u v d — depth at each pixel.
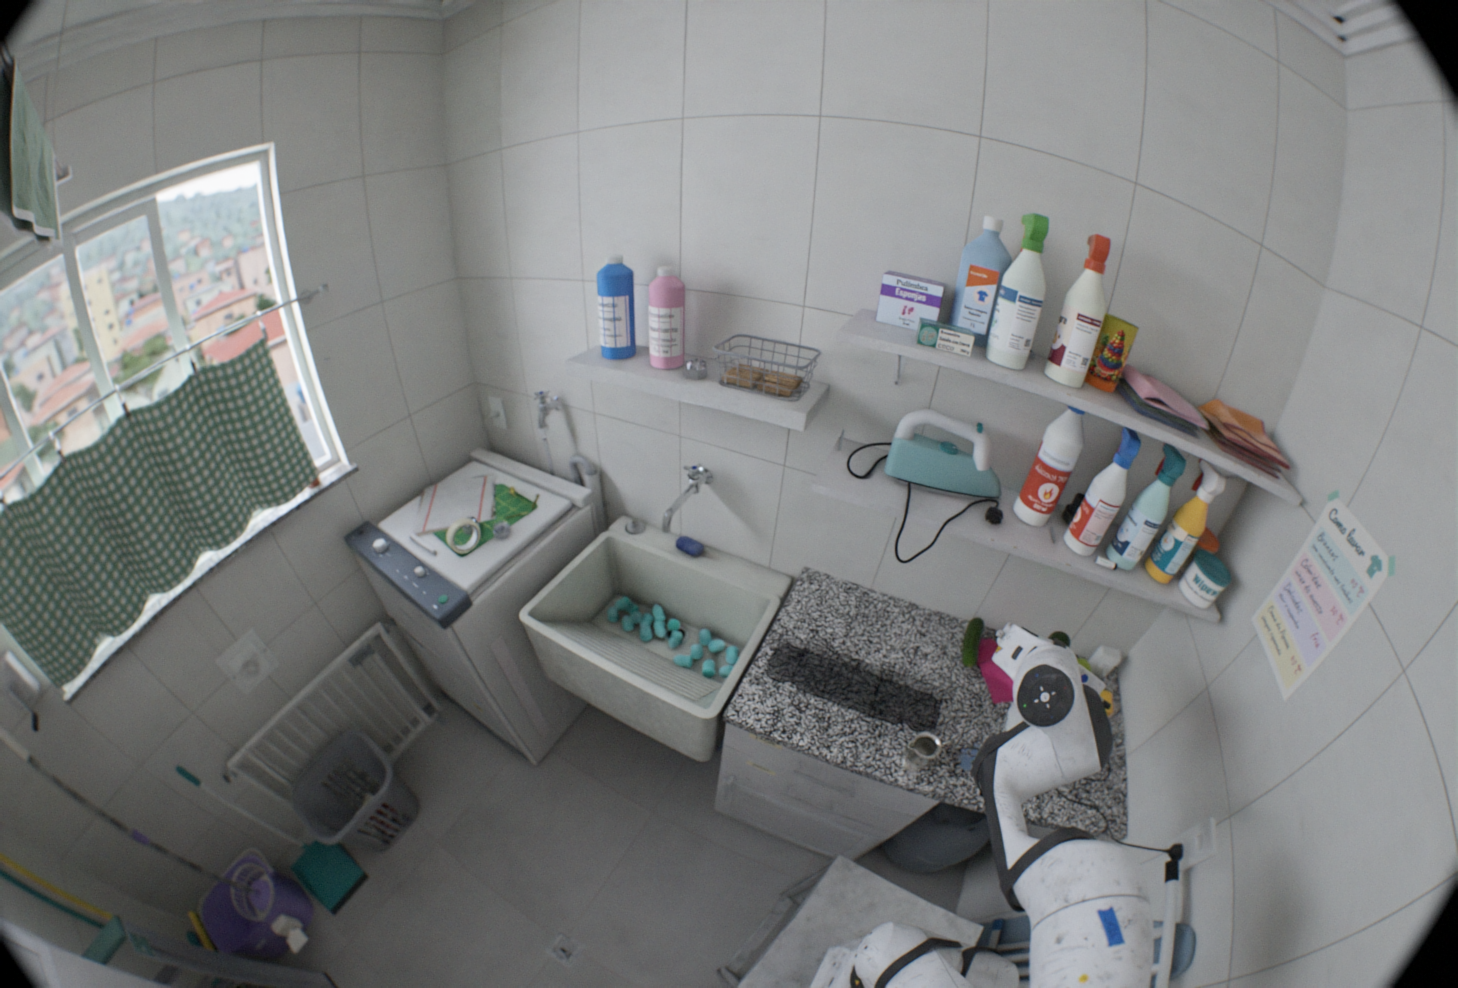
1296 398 0.415
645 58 0.727
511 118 0.930
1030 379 0.596
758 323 0.980
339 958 0.712
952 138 0.599
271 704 0.991
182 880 0.490
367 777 1.329
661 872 1.255
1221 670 0.514
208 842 0.653
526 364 1.388
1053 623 0.986
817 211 0.791
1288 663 0.337
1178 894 0.326
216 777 0.751
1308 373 0.375
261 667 0.943
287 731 1.047
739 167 0.804
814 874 0.894
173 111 0.307
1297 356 0.395
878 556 1.152
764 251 0.885
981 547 0.994
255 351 0.758
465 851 1.214
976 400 0.839
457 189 1.135
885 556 1.141
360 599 1.316
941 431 0.910
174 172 0.408
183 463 0.632
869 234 0.772
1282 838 0.187
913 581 1.138
